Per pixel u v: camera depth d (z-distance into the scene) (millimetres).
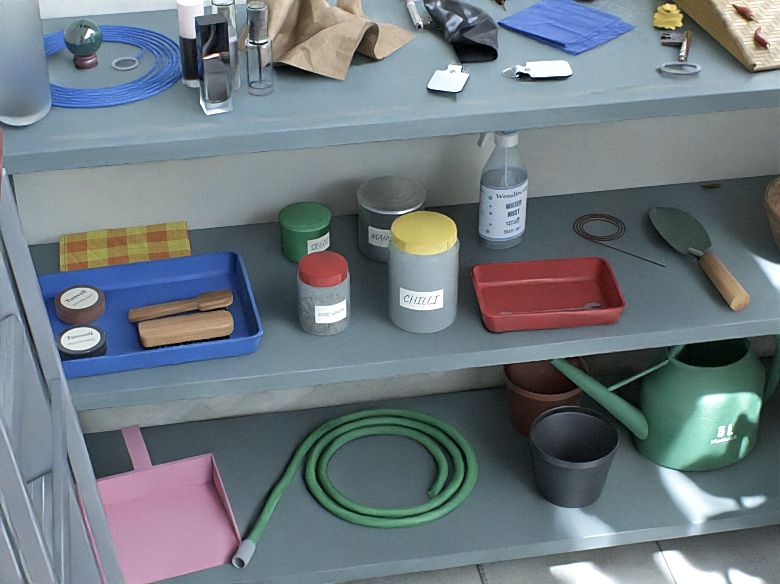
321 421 2592
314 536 2360
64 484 1671
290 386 2092
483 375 2682
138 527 2370
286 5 1995
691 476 2474
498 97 1945
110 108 1921
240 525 2380
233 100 1939
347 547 2339
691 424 2429
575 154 2462
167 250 2314
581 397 2645
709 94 1953
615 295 2189
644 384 2462
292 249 2289
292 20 2042
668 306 2207
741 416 2442
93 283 2237
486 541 2350
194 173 2357
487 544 2344
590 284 2251
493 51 2047
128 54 2051
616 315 2155
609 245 2343
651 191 2477
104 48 2067
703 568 2438
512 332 2155
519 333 2153
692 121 2467
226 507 2393
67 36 1987
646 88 1965
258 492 2444
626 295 2231
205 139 1859
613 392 2434
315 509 2410
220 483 2402
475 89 1963
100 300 2174
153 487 2426
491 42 2030
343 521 2387
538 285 2249
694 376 2407
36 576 1455
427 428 2554
